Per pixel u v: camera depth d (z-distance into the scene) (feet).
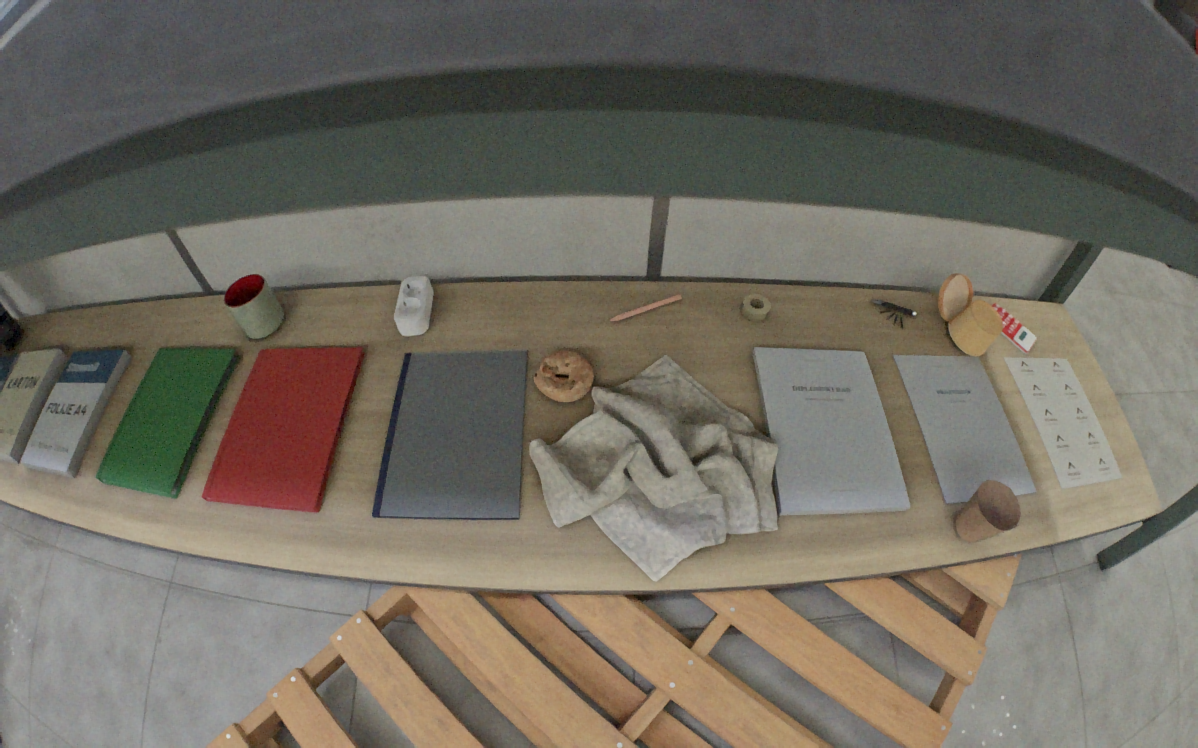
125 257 3.132
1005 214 0.414
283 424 2.491
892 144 0.372
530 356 2.821
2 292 3.226
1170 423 3.171
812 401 2.575
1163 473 2.868
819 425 2.487
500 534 2.217
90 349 2.913
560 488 2.218
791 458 2.379
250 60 0.207
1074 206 0.392
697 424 2.361
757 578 2.082
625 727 1.998
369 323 2.985
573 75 0.342
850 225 3.067
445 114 0.365
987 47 0.193
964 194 0.403
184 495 2.266
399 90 0.346
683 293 3.112
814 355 2.760
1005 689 2.152
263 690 2.249
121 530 2.107
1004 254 3.143
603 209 3.045
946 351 2.845
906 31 0.197
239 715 2.140
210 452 2.430
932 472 2.354
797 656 2.119
